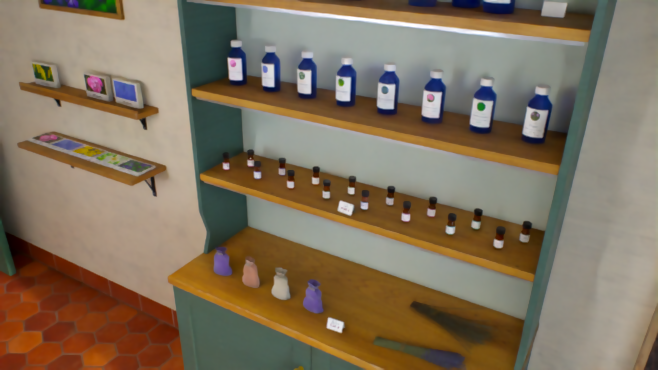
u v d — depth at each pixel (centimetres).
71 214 297.4
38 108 274.2
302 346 170.0
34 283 319.1
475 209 156.3
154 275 278.2
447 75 156.0
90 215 287.7
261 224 219.7
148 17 210.8
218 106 190.0
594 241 154.5
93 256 302.5
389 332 167.4
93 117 253.5
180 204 245.0
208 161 192.4
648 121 135.9
